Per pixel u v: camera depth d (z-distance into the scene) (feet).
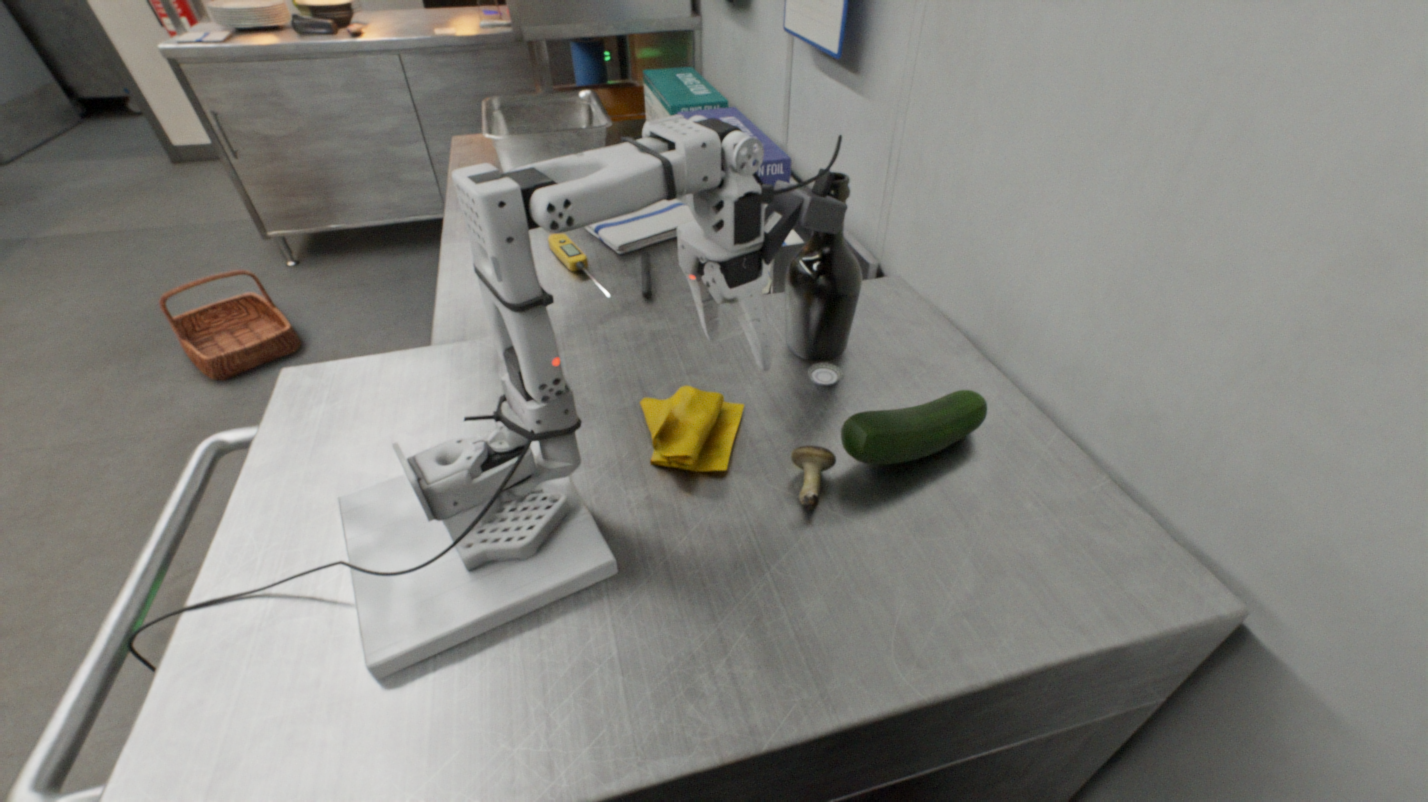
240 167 8.907
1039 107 2.027
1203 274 1.617
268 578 1.579
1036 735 1.665
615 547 1.638
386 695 1.350
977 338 2.554
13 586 5.560
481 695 1.347
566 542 1.577
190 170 13.202
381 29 8.819
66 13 14.599
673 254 3.595
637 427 1.987
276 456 1.909
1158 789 2.087
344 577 1.578
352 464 1.879
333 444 1.946
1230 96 1.489
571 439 1.578
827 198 1.555
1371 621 1.419
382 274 9.754
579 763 1.242
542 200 1.169
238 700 1.348
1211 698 1.830
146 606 1.602
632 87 8.101
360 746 1.272
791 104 3.900
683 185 1.348
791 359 2.250
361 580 1.499
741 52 4.588
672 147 1.387
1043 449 1.890
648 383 2.156
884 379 2.156
